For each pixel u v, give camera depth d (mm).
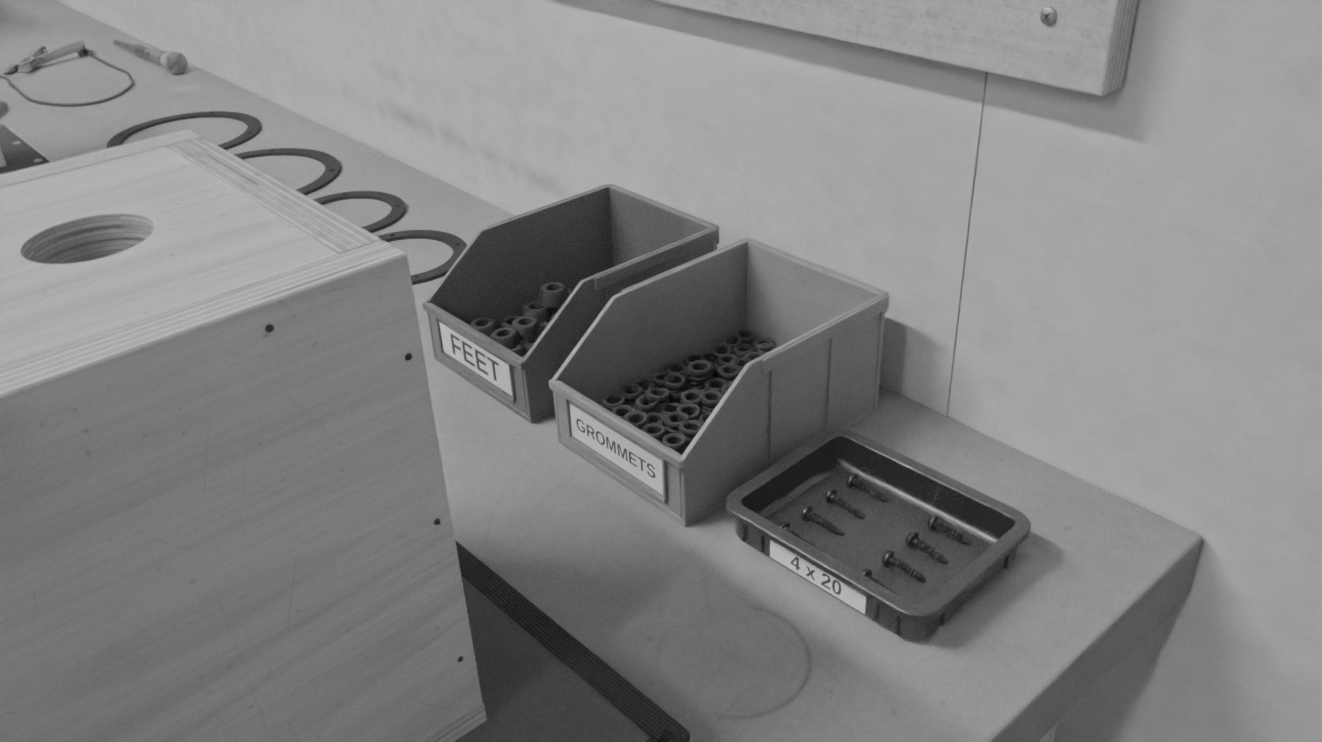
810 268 620
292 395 316
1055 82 477
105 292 310
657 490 548
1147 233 492
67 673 300
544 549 532
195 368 293
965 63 507
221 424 304
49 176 394
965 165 552
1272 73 429
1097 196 504
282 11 1098
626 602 498
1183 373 504
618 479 574
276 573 335
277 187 375
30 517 278
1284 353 465
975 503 520
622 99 740
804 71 609
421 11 895
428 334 724
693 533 538
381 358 332
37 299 307
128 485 292
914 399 638
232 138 1090
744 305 673
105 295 308
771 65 626
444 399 653
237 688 341
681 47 678
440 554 378
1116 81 467
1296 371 464
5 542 276
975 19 495
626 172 767
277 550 332
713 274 643
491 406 645
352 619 362
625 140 754
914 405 629
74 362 275
